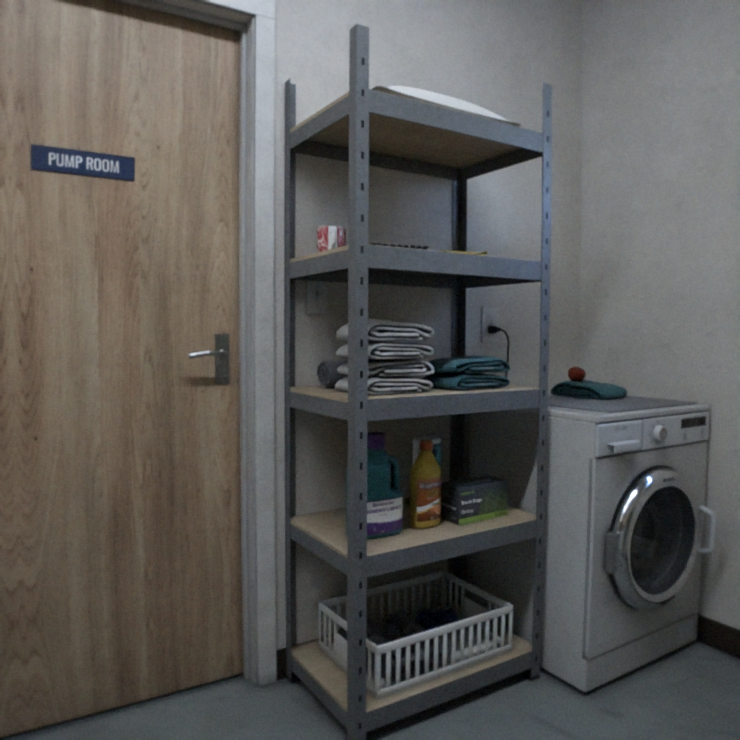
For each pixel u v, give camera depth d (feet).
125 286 5.595
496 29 7.435
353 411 5.038
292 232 6.137
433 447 6.224
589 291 8.295
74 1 5.232
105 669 5.647
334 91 6.324
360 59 4.884
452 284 7.217
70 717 5.498
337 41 6.312
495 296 7.619
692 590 6.881
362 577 5.133
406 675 5.574
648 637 6.486
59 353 5.332
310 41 6.154
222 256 6.058
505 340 7.742
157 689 5.912
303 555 6.398
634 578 6.052
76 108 5.296
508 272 5.838
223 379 6.108
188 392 5.947
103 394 5.540
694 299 7.043
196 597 6.080
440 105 5.528
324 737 5.380
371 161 6.562
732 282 6.664
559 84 8.049
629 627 6.283
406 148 6.431
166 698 5.933
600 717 5.650
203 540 6.093
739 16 6.465
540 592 6.285
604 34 7.941
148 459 5.777
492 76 7.433
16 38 5.018
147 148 5.631
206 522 6.101
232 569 6.266
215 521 6.149
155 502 5.829
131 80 5.523
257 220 5.919
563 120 8.116
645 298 7.582
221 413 6.130
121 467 5.652
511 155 6.504
